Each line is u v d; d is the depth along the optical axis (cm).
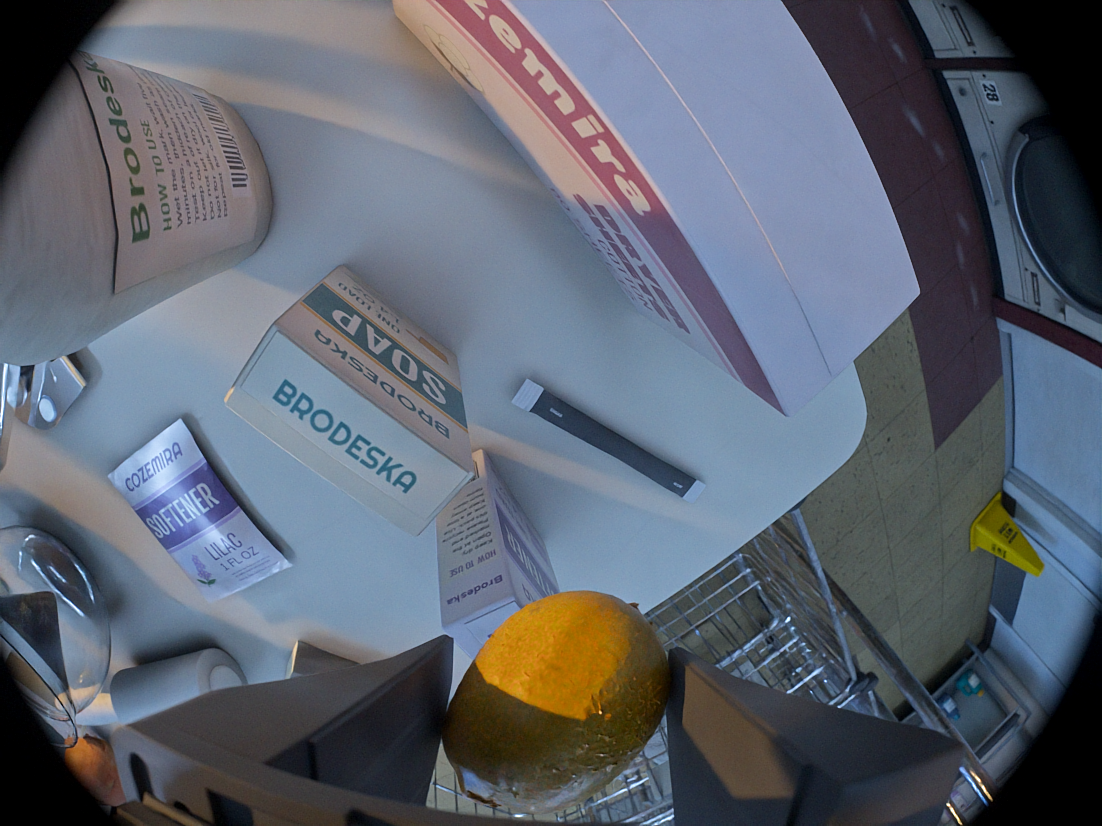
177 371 19.6
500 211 20.1
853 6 89.7
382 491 13.1
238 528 22.2
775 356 11.9
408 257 20.1
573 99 9.6
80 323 7.1
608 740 8.7
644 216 11.9
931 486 162.3
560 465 25.0
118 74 7.3
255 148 16.3
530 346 22.5
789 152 9.9
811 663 118.1
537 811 8.5
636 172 10.0
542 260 21.1
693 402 25.1
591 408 24.1
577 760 8.4
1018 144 80.6
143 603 23.7
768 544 151.0
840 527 156.5
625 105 9.1
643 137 9.4
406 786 7.7
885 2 89.2
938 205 117.3
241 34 14.6
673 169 9.8
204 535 21.8
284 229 18.5
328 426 12.1
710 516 28.1
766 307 11.4
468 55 13.1
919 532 171.8
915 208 116.4
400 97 17.4
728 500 27.9
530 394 22.8
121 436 20.0
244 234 15.2
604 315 22.6
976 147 101.1
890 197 113.8
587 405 24.0
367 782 6.1
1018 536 163.0
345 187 18.4
